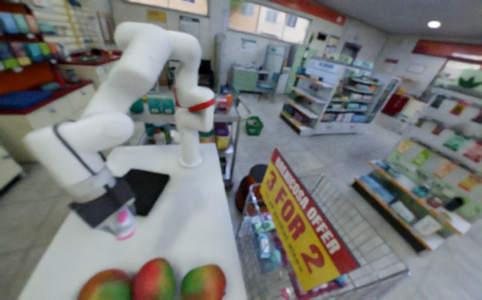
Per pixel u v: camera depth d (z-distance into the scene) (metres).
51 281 0.329
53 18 1.779
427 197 1.258
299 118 2.823
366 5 3.686
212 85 4.291
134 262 0.404
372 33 5.381
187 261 0.430
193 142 0.694
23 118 1.166
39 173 1.313
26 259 0.798
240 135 2.527
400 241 1.293
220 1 3.692
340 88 2.839
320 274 0.275
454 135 1.095
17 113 1.131
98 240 0.431
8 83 1.300
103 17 2.904
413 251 1.219
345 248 0.226
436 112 1.265
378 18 4.365
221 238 0.501
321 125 2.816
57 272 0.347
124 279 0.328
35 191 1.164
